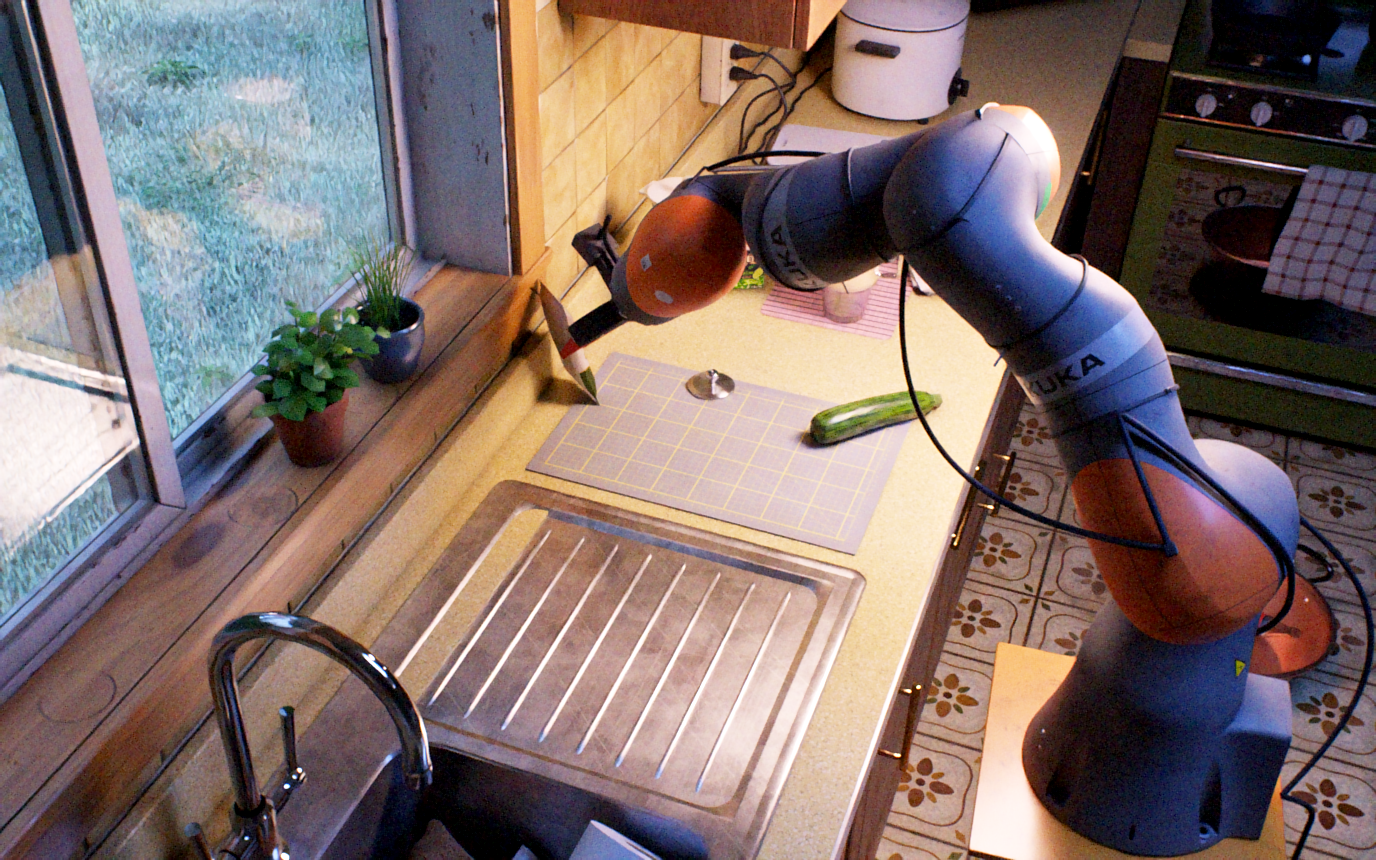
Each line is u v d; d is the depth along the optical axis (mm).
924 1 2757
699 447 2007
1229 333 3419
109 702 1346
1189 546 1391
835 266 1555
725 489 1936
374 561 1721
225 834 1489
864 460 1991
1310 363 3390
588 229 1870
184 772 1440
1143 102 3263
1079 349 1416
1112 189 3399
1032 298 1400
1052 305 1404
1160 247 3364
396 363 1723
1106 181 3393
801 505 1912
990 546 3236
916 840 2607
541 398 2095
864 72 2785
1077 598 3109
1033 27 3226
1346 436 3470
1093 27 3231
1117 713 1572
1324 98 3063
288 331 1537
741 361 2179
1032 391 1469
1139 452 1409
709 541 1853
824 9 1845
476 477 1950
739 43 2689
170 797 1427
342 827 1501
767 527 1876
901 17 2725
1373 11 3240
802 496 1927
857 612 1760
